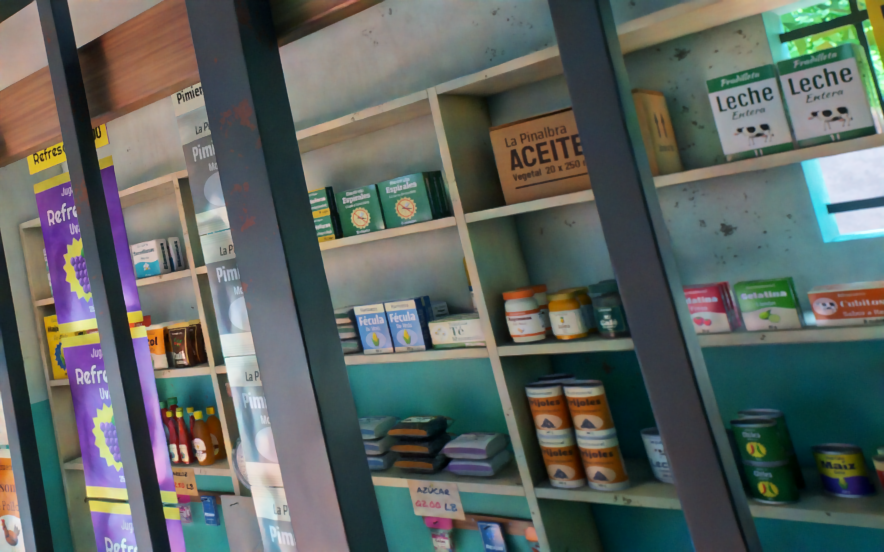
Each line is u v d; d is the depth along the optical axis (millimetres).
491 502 2274
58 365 3168
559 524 1961
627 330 1779
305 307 312
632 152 233
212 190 417
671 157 1829
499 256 2052
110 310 395
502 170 1915
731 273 1863
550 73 2015
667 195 1928
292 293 309
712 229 1878
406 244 2377
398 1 2340
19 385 464
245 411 415
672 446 233
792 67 1559
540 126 1857
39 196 525
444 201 2095
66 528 3158
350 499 307
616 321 1782
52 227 513
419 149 2327
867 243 1717
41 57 2262
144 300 3178
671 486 1797
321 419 305
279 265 312
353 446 315
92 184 403
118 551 490
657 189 1940
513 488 1945
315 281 320
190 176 430
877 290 1508
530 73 1957
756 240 1829
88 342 500
